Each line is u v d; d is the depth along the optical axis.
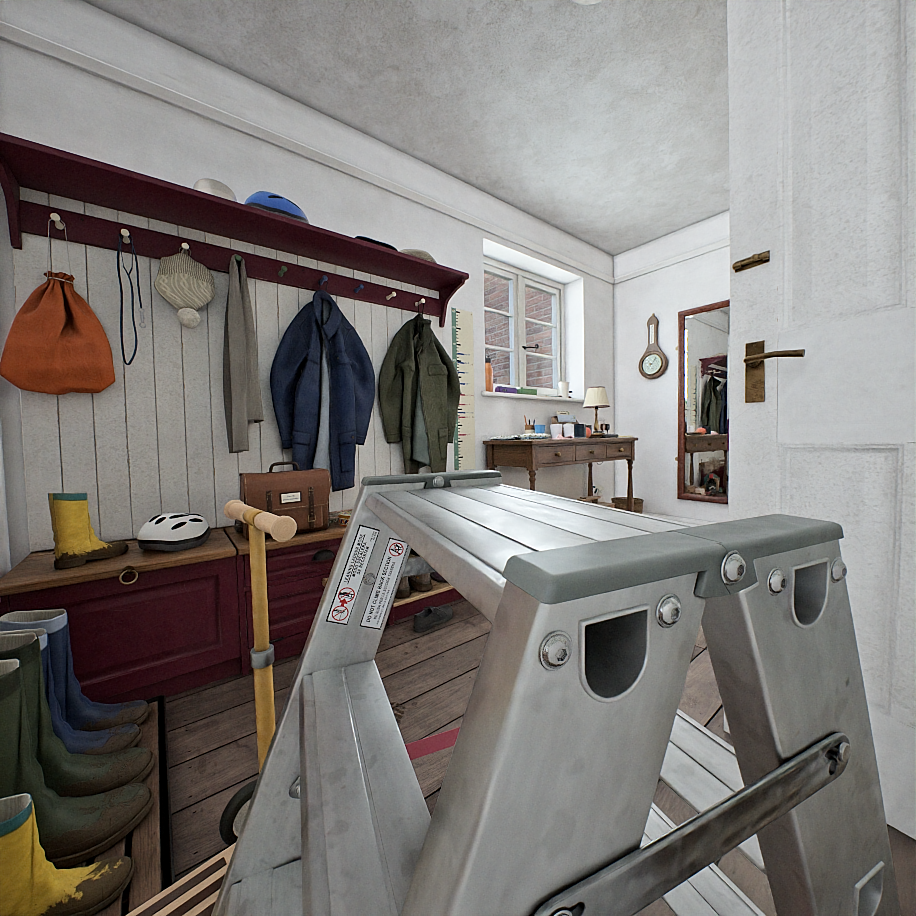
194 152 1.547
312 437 1.765
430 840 0.149
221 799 0.874
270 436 1.737
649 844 0.160
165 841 0.768
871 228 0.770
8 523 1.259
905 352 0.733
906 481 0.738
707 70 1.654
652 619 0.159
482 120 1.918
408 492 0.507
